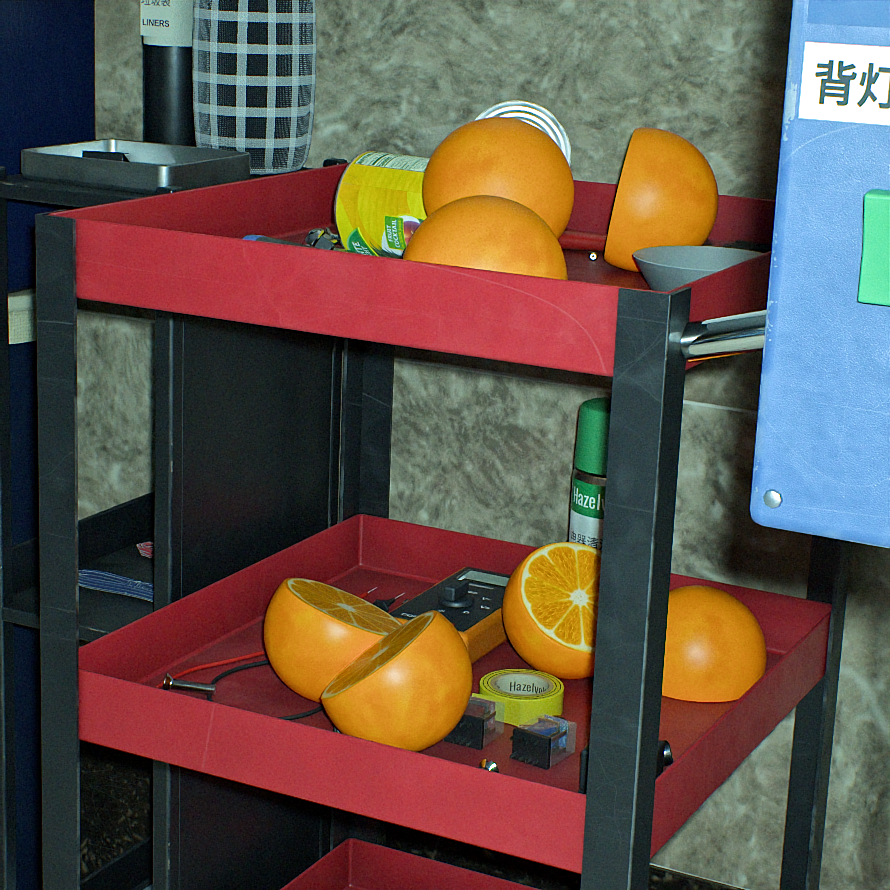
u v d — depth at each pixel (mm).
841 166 533
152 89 1604
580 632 1397
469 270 1097
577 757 1299
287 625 1328
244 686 1395
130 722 1278
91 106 1664
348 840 1725
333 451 1669
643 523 1076
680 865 1635
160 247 1190
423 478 1671
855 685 1531
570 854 1146
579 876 1676
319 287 1144
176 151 1559
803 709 1508
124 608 1567
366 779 1202
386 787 1196
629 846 1122
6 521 1548
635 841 1124
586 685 1423
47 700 1302
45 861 1333
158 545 1474
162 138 1609
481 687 1364
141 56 1714
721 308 1129
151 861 1831
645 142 1339
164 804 1524
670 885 1638
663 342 1048
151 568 1665
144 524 1736
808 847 1531
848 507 552
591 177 1544
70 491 1256
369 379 1625
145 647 1395
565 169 1273
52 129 1620
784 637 1499
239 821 1625
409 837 1749
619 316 1057
